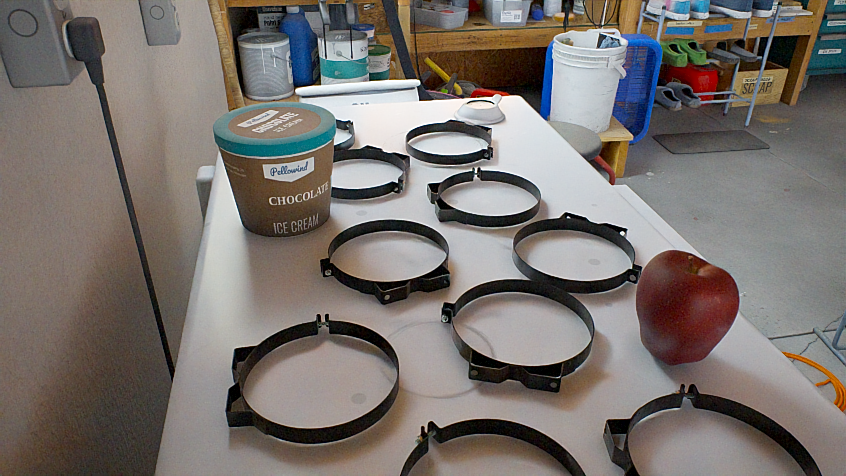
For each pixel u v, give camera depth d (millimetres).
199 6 1693
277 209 686
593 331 552
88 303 672
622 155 2788
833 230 2452
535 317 595
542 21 3274
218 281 643
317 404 499
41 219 574
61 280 606
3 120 519
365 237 718
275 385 517
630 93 3065
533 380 509
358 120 1038
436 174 862
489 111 1026
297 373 529
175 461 451
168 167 1125
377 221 721
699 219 2522
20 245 528
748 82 3612
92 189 718
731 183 2804
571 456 437
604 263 675
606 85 2642
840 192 2733
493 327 582
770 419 467
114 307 756
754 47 4048
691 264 509
